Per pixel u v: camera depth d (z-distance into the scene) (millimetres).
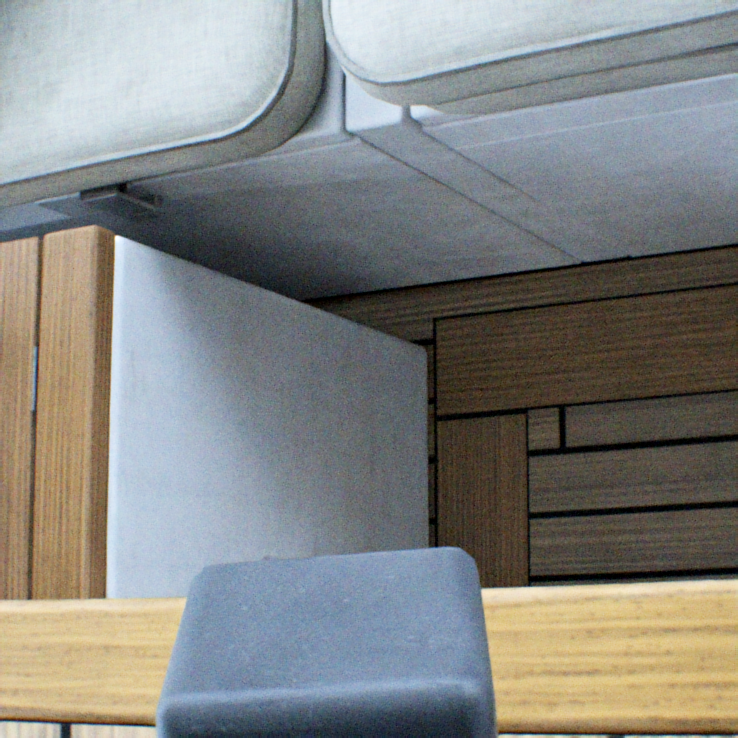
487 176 1062
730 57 821
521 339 1341
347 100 978
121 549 1001
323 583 175
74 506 982
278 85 947
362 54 845
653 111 937
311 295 1393
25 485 1003
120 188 1071
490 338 1356
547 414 1319
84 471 982
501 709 499
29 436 1008
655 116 945
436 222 1170
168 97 973
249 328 1146
